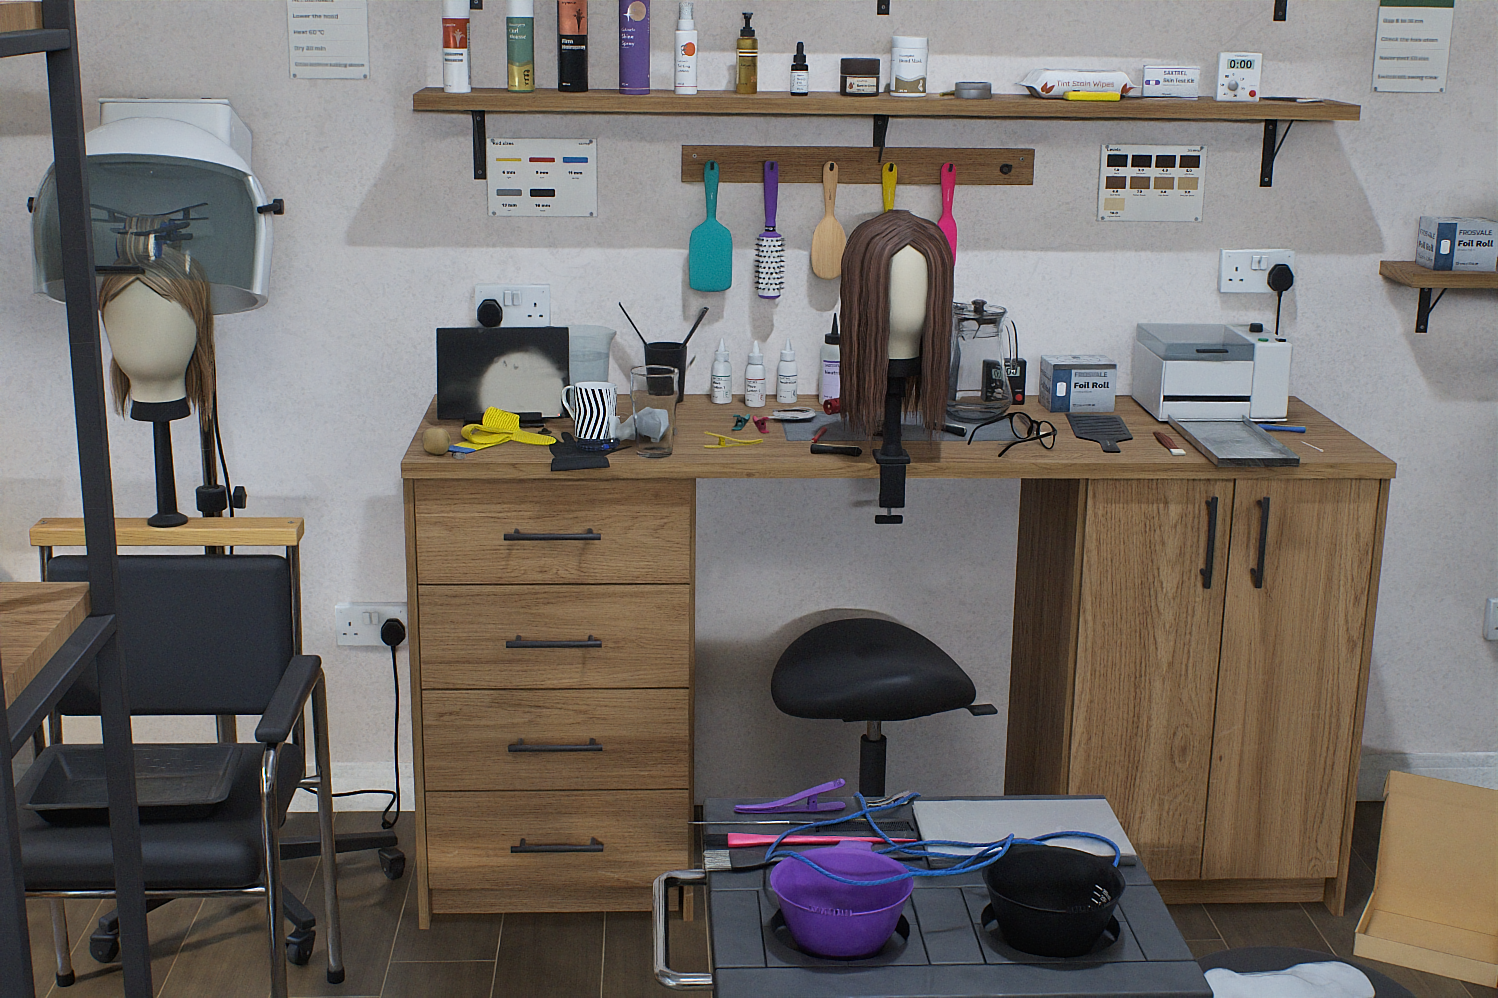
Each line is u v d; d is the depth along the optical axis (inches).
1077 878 68.18
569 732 134.14
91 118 141.15
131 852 69.87
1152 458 131.51
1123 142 145.81
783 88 143.32
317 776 124.38
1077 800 75.63
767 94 138.79
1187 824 138.73
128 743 68.98
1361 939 135.33
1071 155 145.87
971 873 70.38
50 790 112.84
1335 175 147.39
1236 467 130.67
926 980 62.83
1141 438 137.16
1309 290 149.76
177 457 148.47
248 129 126.36
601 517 130.00
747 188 145.21
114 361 118.54
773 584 153.98
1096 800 75.66
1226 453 131.91
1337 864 140.30
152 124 114.10
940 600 155.13
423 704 132.98
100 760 116.54
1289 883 143.16
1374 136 146.73
